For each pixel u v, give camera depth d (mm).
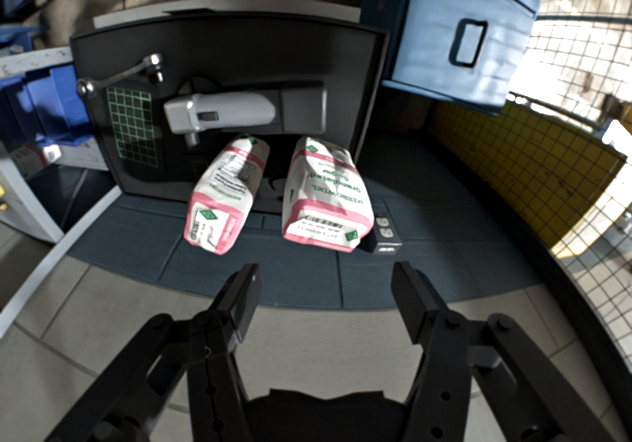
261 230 504
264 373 248
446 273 434
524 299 352
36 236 300
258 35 286
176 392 196
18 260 252
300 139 376
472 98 471
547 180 458
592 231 372
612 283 325
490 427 148
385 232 476
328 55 305
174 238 439
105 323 244
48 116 355
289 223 244
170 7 268
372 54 299
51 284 253
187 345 54
